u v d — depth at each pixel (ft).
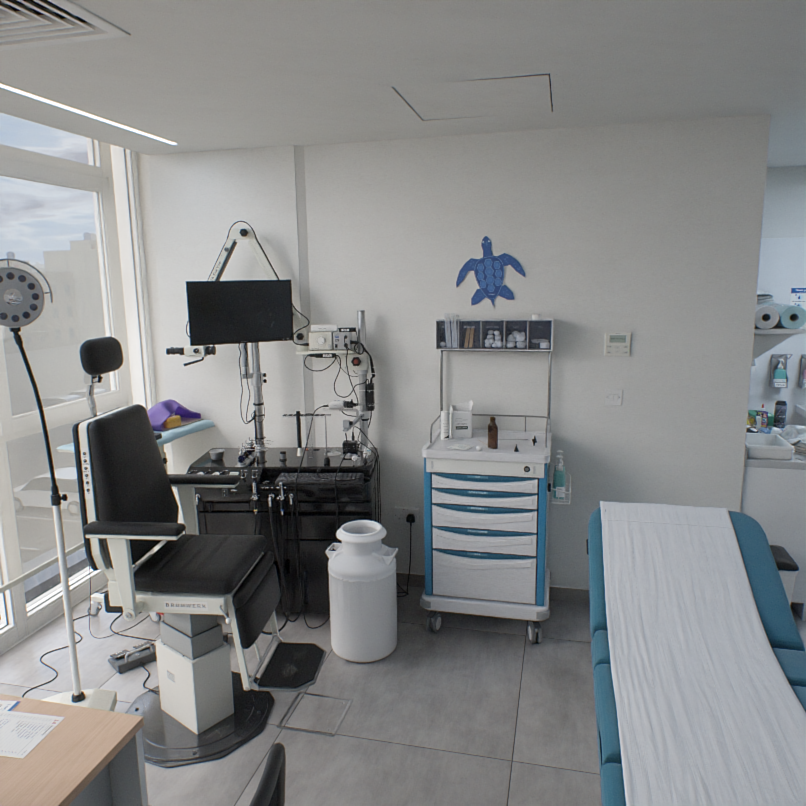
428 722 9.140
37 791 4.718
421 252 11.996
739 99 9.438
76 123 10.192
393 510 13.009
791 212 15.614
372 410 12.320
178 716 9.154
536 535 10.711
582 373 11.703
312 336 11.934
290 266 12.524
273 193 12.352
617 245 11.199
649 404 11.528
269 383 13.050
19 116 9.710
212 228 12.760
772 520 11.455
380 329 12.428
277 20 6.288
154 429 12.444
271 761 3.921
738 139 10.505
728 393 11.196
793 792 5.100
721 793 5.106
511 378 12.012
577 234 11.318
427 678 10.144
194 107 9.373
